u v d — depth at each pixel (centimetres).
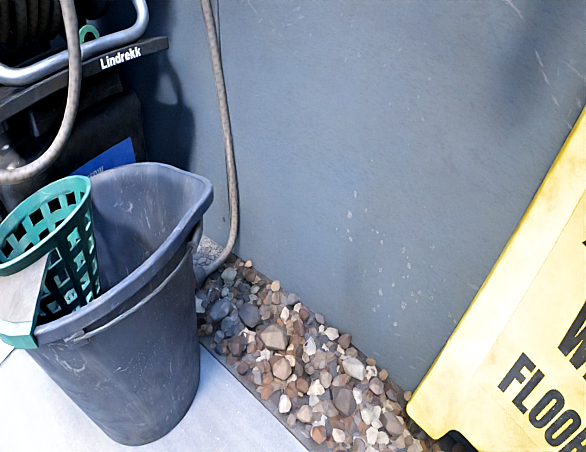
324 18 23.4
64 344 24.8
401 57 21.8
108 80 32.3
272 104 35.7
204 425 48.6
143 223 40.8
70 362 27.1
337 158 35.4
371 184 34.6
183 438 47.6
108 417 37.7
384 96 25.9
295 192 43.9
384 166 31.7
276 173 43.8
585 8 9.4
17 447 45.6
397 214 34.7
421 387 39.0
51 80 21.8
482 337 28.4
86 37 24.7
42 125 28.6
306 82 30.5
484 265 29.8
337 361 53.7
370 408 49.7
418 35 19.3
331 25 23.6
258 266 62.0
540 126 16.9
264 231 54.3
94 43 23.8
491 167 22.8
